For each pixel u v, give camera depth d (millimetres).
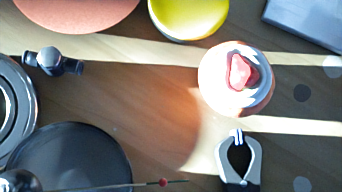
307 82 472
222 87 393
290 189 446
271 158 451
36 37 450
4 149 402
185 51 464
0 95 435
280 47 476
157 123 445
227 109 404
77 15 438
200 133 448
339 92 473
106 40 457
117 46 457
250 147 432
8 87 413
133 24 464
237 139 431
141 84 452
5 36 447
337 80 476
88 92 444
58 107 438
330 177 453
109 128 439
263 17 471
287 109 463
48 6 436
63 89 442
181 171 438
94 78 448
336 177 454
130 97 448
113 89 448
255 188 424
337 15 480
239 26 476
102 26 438
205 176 440
